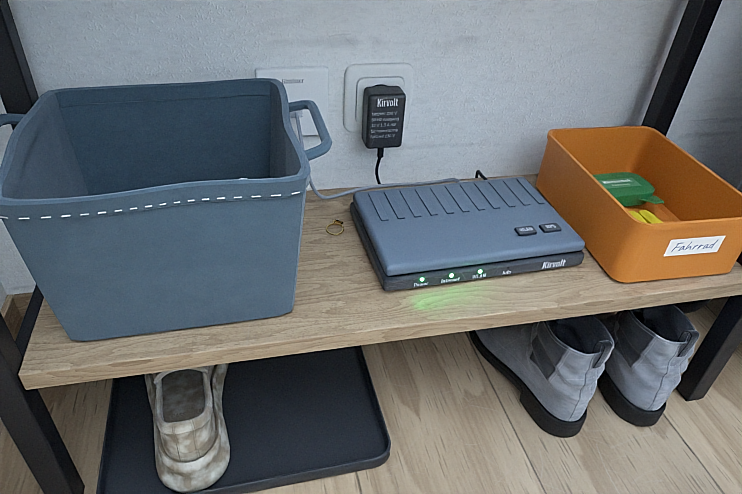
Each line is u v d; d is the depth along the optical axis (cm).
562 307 52.9
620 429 65.6
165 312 45.4
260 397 66.3
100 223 38.2
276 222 41.9
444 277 52.9
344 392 67.5
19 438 46.8
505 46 64.9
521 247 54.1
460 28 62.4
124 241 39.7
